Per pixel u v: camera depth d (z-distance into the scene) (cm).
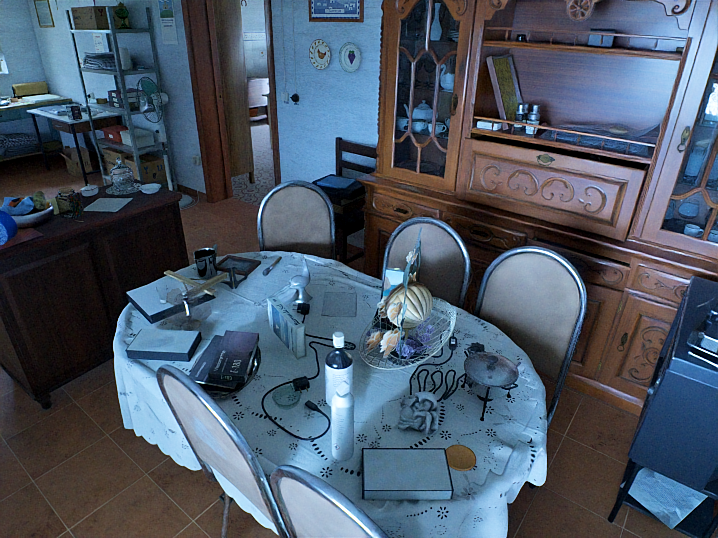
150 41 438.7
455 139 240.1
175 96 446.3
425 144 252.2
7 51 572.0
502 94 232.4
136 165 457.3
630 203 194.7
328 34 312.4
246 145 506.3
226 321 161.4
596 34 188.1
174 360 142.0
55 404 224.9
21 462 194.1
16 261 189.8
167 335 148.2
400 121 269.2
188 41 401.7
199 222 429.2
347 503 72.7
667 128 182.7
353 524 73.9
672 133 181.0
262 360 143.4
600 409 228.8
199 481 189.7
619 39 210.4
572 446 208.4
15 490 182.0
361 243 366.7
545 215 219.8
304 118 354.4
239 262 198.1
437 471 105.1
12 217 199.5
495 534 111.2
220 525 173.0
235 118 483.6
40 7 552.3
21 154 569.3
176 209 249.0
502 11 222.6
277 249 222.3
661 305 199.4
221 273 175.2
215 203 473.1
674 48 198.7
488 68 224.6
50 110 511.2
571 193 208.1
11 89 589.2
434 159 295.4
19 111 540.6
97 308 226.6
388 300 137.3
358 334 156.2
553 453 205.0
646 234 200.5
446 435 118.6
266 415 123.1
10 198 208.0
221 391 130.9
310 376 137.5
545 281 156.6
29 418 216.2
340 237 311.8
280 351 147.5
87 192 240.9
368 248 298.1
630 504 167.5
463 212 246.1
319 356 145.7
